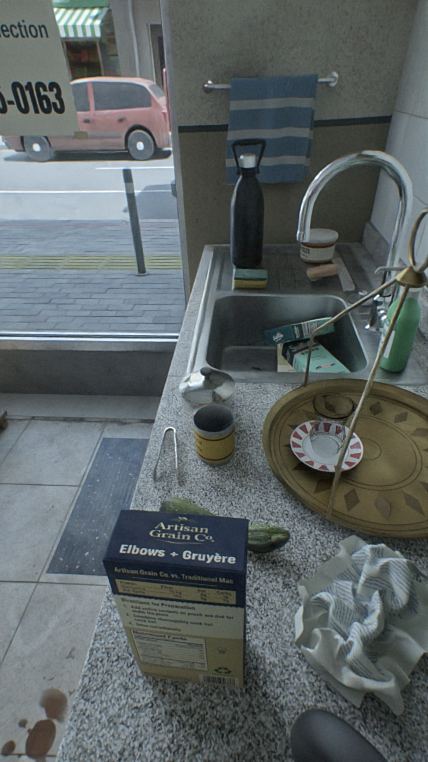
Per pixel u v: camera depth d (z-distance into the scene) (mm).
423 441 650
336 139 1268
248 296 1114
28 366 2124
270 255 1369
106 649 430
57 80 1400
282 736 373
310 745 197
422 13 1058
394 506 555
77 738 378
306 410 718
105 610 461
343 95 1204
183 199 1402
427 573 483
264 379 794
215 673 380
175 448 645
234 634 328
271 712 385
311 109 1167
